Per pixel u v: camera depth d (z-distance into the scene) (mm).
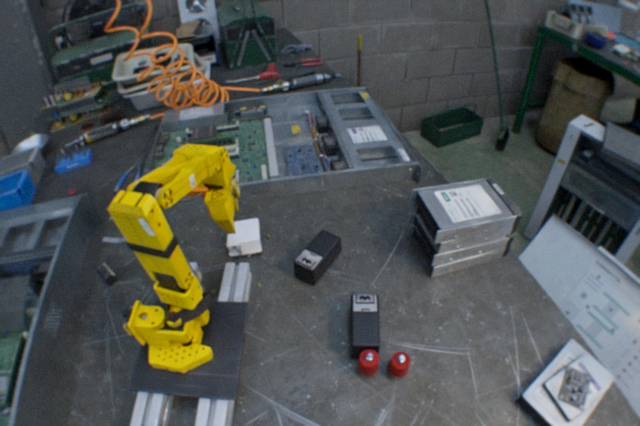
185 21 1618
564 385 444
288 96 1126
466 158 2427
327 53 2085
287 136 1009
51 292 546
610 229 1533
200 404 451
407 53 2252
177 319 455
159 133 999
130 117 1158
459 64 2426
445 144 2528
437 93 2539
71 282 622
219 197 525
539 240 1071
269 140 981
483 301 607
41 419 424
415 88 2450
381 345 558
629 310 839
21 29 1218
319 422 472
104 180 896
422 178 861
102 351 544
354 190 833
